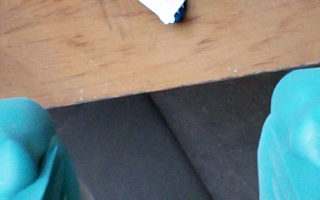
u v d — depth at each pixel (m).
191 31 0.309
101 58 0.352
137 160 1.447
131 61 0.342
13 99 0.117
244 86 1.354
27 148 0.106
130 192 1.417
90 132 1.346
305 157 0.102
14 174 0.102
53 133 0.120
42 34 0.362
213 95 1.414
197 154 1.570
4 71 0.402
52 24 0.353
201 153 1.560
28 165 0.104
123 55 0.342
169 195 1.518
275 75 1.296
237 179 1.560
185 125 1.521
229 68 0.313
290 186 0.098
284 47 0.290
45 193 0.102
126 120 1.435
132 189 1.423
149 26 0.320
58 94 0.391
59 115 1.345
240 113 1.411
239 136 1.460
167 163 1.527
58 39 0.358
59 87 0.386
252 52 0.300
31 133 0.111
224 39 0.303
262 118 1.390
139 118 1.469
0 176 0.102
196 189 1.601
